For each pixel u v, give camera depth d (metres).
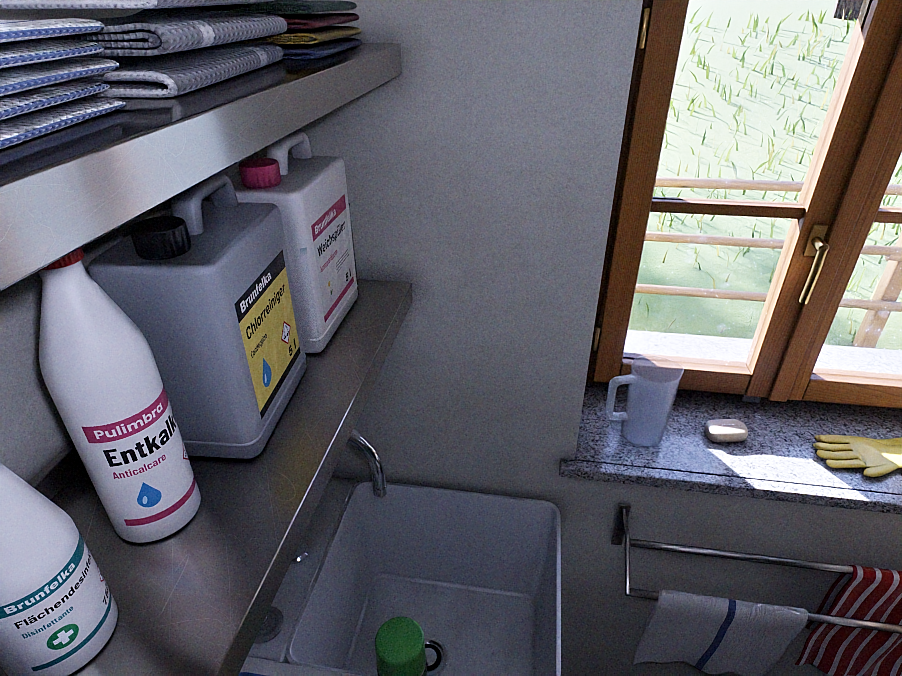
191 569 0.511
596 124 0.844
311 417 0.692
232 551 0.527
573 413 1.131
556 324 1.031
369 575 1.414
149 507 0.514
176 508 0.534
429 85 0.852
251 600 0.485
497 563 1.360
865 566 1.221
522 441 1.190
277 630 0.995
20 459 0.556
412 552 1.389
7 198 0.232
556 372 1.086
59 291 0.420
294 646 0.992
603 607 1.436
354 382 0.753
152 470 0.500
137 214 0.308
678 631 1.160
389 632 0.723
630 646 1.503
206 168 0.367
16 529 0.374
